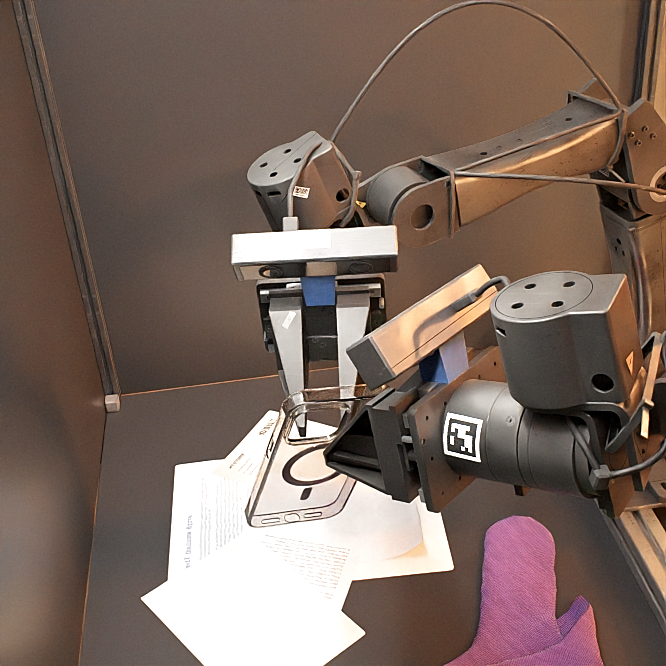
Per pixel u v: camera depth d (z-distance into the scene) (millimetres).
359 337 740
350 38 1190
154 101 1200
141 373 1405
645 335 1036
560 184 1332
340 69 1209
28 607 853
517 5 800
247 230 1308
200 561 1127
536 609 1027
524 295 546
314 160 782
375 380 579
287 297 763
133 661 1016
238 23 1164
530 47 1225
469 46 1214
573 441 549
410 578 1087
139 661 1015
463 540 1130
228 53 1181
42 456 975
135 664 1012
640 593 1047
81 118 1199
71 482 1096
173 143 1231
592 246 1390
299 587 1084
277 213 795
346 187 805
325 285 755
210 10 1152
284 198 782
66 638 979
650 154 899
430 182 833
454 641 1010
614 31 1228
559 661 955
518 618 1020
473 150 880
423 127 1263
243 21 1163
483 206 862
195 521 1185
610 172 944
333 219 813
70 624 1004
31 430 943
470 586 1071
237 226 1303
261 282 774
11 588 809
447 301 617
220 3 1149
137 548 1154
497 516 1160
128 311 1349
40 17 1131
